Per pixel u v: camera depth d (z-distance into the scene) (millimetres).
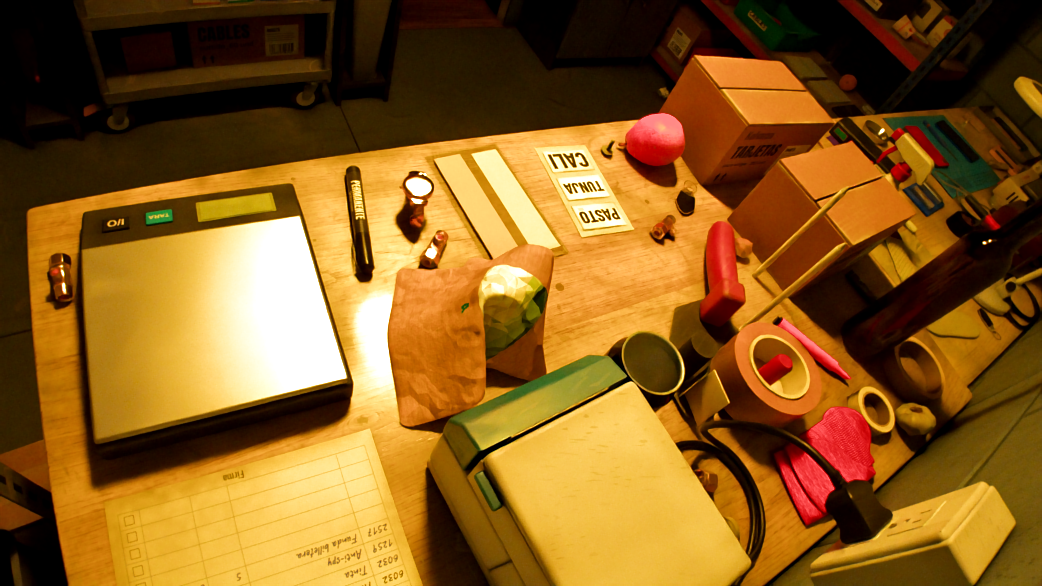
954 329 915
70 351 420
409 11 2287
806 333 689
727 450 545
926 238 1061
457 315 481
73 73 1475
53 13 1304
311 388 430
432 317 500
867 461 596
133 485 385
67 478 371
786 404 536
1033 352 761
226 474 411
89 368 382
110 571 350
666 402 444
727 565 344
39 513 534
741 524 518
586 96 2314
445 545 433
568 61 2405
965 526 280
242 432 432
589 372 403
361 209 566
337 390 447
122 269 431
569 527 329
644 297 638
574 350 570
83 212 487
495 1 2434
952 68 1688
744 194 809
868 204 680
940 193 1198
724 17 2166
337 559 403
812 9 2224
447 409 473
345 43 1661
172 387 396
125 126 1522
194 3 1358
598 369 407
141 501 381
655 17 2311
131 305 418
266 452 430
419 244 584
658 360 487
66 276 438
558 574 312
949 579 272
